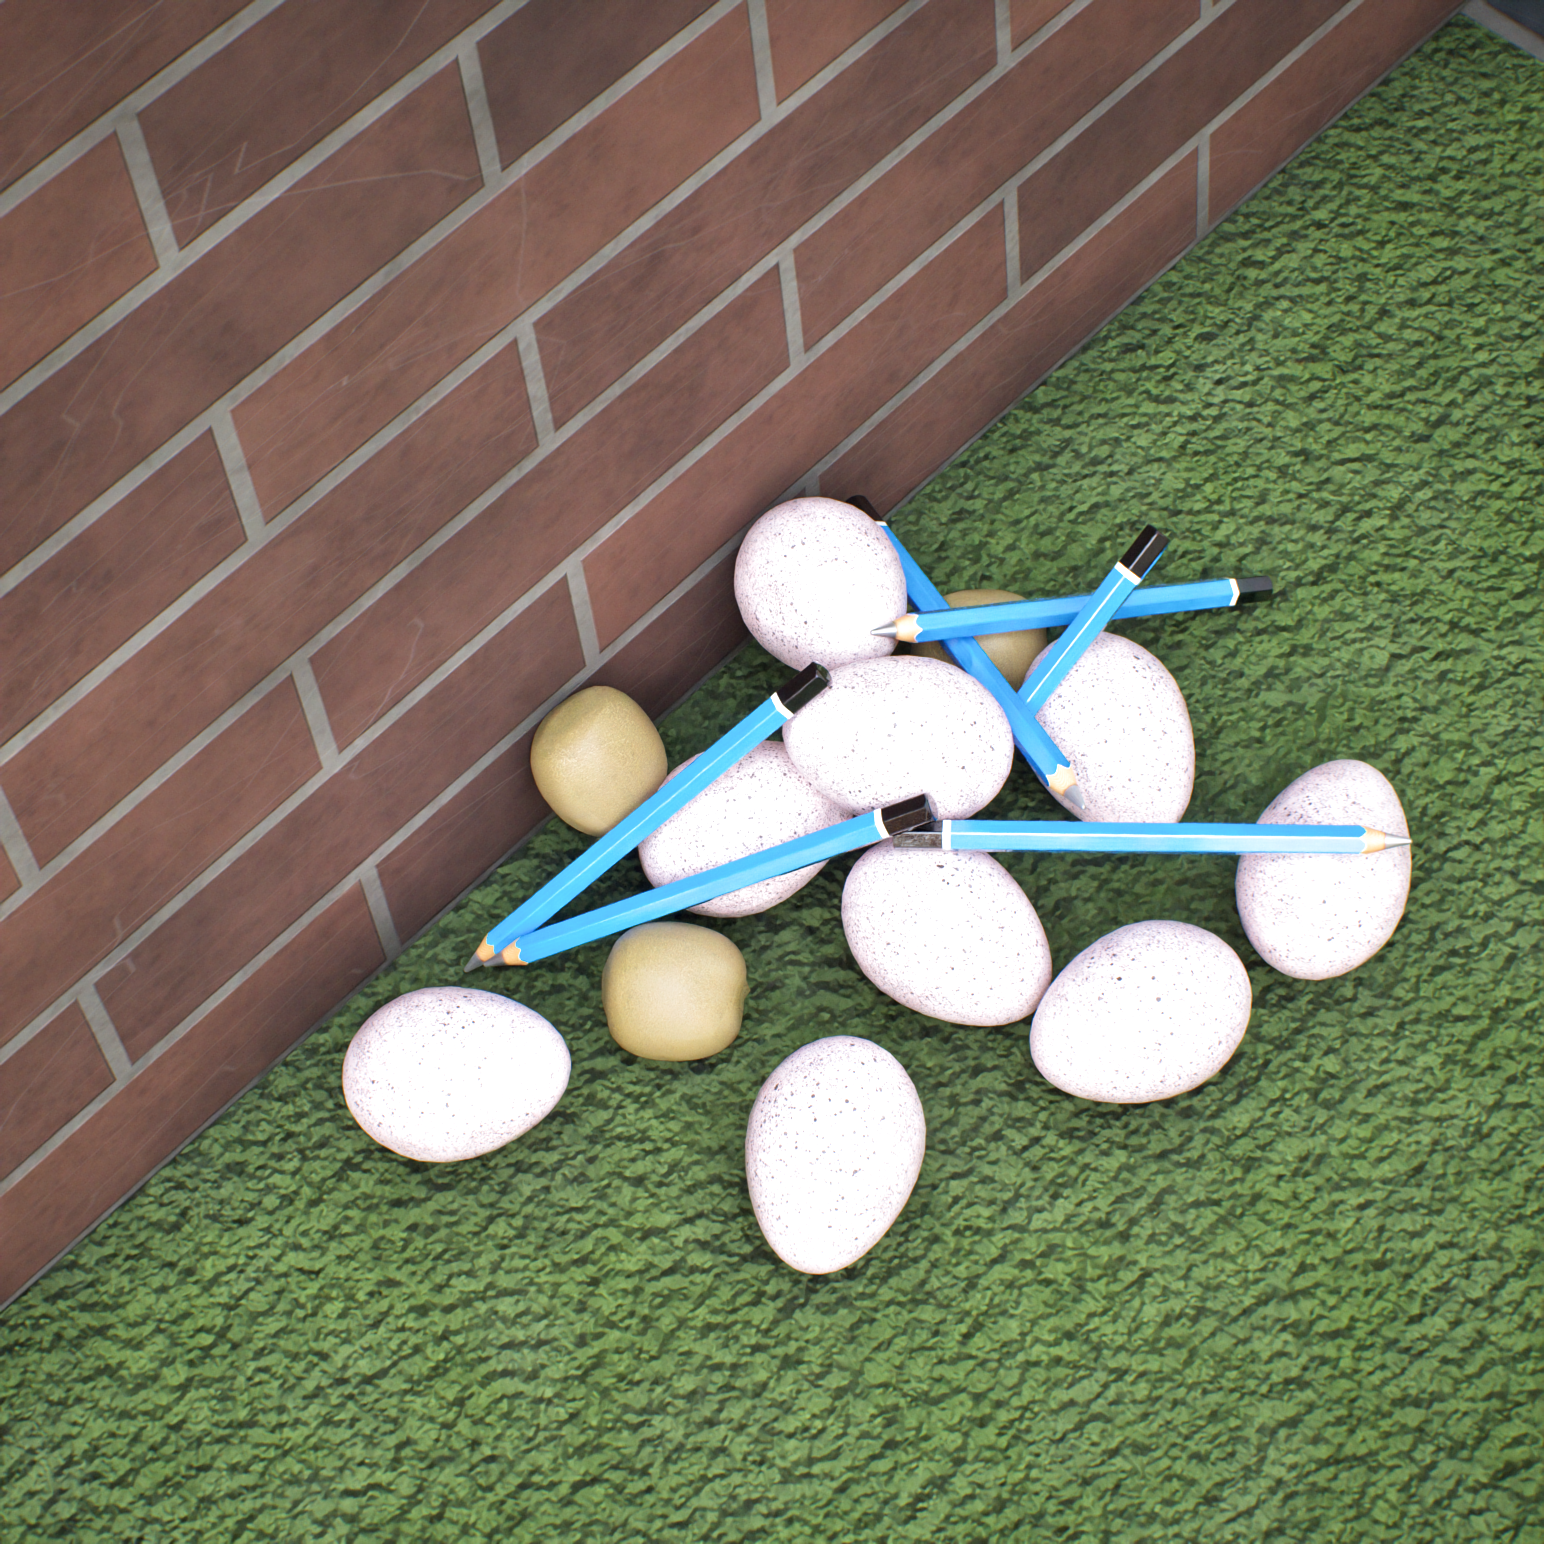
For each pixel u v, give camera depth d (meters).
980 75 1.245
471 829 1.285
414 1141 1.218
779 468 1.300
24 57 0.893
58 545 1.018
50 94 0.908
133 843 1.132
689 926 1.252
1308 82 1.437
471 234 1.079
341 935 1.261
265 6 0.950
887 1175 1.187
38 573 1.018
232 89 0.960
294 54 0.970
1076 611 1.297
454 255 1.079
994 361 1.375
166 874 1.156
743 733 1.237
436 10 1.005
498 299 1.110
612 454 1.211
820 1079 1.190
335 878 1.236
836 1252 1.190
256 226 1.001
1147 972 1.202
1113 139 1.343
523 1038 1.215
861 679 1.232
